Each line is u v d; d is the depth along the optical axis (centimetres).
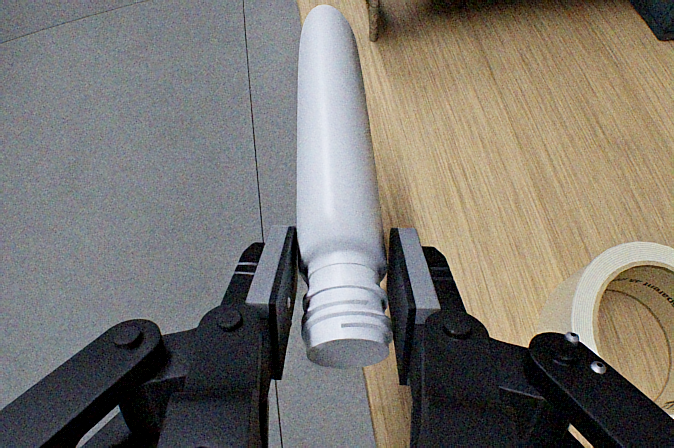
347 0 39.4
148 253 130.8
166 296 123.8
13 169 153.3
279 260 9.9
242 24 173.8
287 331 10.4
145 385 7.1
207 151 146.0
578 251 26.4
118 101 162.0
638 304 24.4
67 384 6.4
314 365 110.9
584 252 26.4
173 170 144.0
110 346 7.2
